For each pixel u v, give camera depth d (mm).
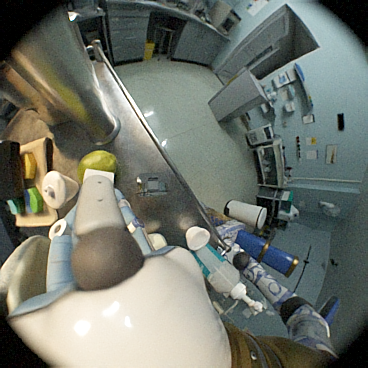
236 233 551
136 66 500
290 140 1079
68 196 60
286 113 825
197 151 1157
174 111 931
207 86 1112
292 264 191
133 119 124
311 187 1005
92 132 72
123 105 107
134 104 87
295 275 774
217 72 1145
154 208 166
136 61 453
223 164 1411
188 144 1085
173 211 185
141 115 97
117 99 97
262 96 557
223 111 1050
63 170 68
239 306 974
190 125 1064
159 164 162
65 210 73
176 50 475
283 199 1474
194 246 172
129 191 140
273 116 1077
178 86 876
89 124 56
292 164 1303
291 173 1424
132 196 144
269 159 1795
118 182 129
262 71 1456
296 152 1090
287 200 1366
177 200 187
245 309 834
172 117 934
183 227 200
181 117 988
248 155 1826
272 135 1210
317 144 614
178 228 194
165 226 179
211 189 1333
